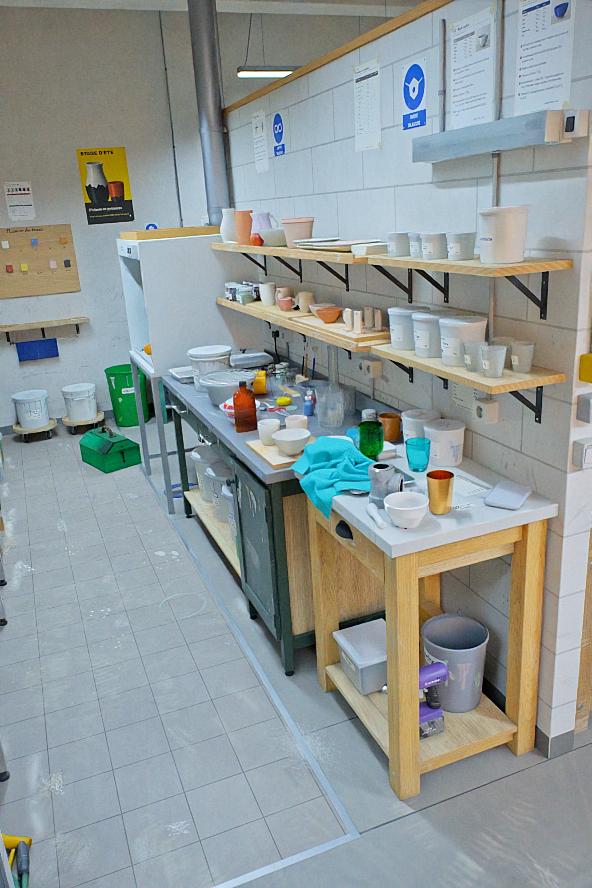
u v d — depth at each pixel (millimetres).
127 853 2061
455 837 2041
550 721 2253
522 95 1882
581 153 1731
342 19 6312
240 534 2993
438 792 2199
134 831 2133
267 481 2475
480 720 2317
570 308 1856
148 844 2086
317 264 3328
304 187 3313
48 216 5890
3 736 2568
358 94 2691
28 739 2544
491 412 2214
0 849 1584
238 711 2614
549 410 2001
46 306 6079
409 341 2326
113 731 2555
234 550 3458
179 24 5847
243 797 2230
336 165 2967
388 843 2036
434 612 2649
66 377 6305
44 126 5696
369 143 2678
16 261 5885
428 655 2344
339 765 2331
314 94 3044
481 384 1877
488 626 2494
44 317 6098
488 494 2119
